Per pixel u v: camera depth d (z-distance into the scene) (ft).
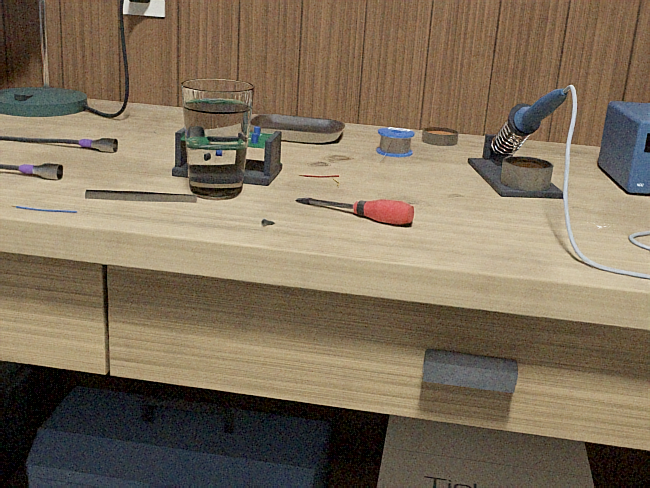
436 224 3.023
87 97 4.722
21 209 2.906
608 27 4.163
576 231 3.044
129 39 4.574
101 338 3.081
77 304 3.051
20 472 4.862
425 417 2.971
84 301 3.042
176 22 4.502
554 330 2.788
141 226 2.818
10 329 3.132
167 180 3.333
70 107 4.310
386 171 3.655
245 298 2.933
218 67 4.545
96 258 2.820
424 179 3.572
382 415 5.077
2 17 4.650
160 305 2.997
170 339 3.035
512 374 2.760
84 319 3.066
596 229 3.079
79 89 4.714
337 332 2.919
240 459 4.049
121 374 3.118
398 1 4.283
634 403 2.826
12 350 3.161
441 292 2.661
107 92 4.693
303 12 4.378
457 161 3.893
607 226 3.120
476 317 2.817
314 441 4.222
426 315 2.844
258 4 4.402
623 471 4.938
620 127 3.645
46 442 4.144
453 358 2.824
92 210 2.941
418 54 4.353
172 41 4.540
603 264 2.743
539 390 2.867
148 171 3.436
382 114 4.484
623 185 3.562
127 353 3.084
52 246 2.833
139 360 3.085
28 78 4.742
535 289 2.608
